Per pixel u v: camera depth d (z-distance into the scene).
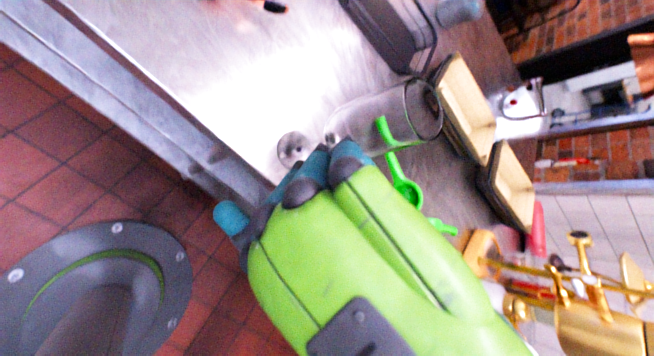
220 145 0.330
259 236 0.100
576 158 1.487
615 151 1.490
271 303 0.094
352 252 0.081
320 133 0.401
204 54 0.314
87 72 0.528
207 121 0.305
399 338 0.071
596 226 0.879
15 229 0.818
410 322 0.072
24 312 0.776
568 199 0.851
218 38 0.327
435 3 0.699
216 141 0.326
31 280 0.791
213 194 0.939
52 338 0.542
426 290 0.075
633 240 0.848
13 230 0.816
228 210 0.149
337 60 0.446
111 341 0.541
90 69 0.532
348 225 0.085
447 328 0.071
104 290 0.769
